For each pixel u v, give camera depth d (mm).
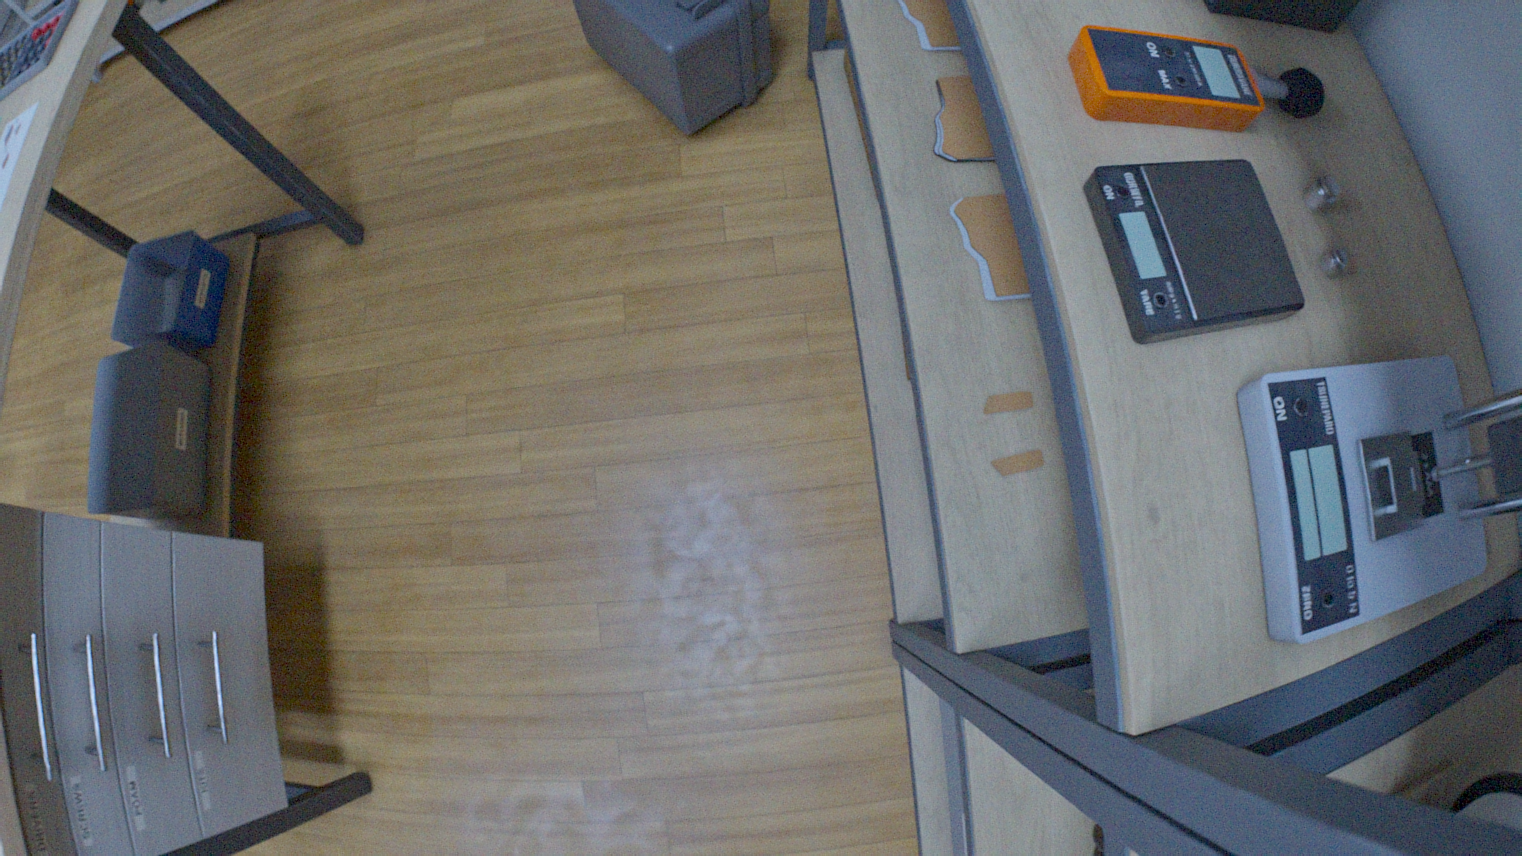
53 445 1267
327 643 1161
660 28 1136
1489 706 288
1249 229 352
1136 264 349
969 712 640
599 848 1070
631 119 1439
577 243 1364
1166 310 342
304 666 1147
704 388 1285
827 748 1120
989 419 755
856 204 1267
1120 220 356
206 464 1088
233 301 1180
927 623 1080
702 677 1155
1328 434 315
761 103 1444
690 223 1371
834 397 1278
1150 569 327
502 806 1088
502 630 1175
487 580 1198
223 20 1626
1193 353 356
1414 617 310
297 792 954
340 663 1152
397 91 1489
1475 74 317
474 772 1104
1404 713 296
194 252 1078
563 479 1245
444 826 1073
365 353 1313
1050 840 633
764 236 1361
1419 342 357
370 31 1553
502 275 1350
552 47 1502
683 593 1192
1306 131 399
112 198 1464
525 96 1466
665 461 1252
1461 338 358
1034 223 391
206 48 1596
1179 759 257
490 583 1197
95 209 1459
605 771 1110
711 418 1271
